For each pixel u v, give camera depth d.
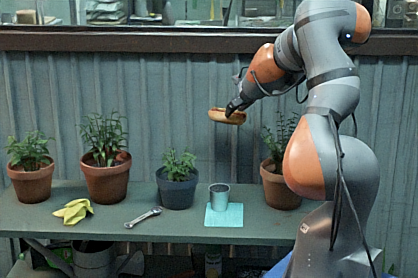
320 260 1.490
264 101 2.261
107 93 2.289
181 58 2.220
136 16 10.368
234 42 2.156
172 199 2.073
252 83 1.970
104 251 2.131
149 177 2.397
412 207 2.376
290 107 2.263
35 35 2.193
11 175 2.094
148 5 10.285
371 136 2.272
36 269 2.350
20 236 1.976
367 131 2.278
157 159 2.376
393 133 2.268
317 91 1.500
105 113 2.319
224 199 2.065
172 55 2.218
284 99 2.244
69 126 2.348
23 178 2.079
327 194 1.430
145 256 2.438
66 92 2.298
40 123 2.352
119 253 2.547
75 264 2.157
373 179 1.426
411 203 2.363
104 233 1.952
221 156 2.354
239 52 2.168
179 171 2.019
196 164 2.373
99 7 10.003
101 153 2.092
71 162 2.405
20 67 2.273
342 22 1.545
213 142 2.322
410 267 2.482
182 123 2.314
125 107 2.301
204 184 2.305
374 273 1.363
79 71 2.264
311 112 1.479
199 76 2.241
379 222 2.416
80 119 2.325
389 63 2.178
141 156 2.376
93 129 2.124
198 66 2.227
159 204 2.146
